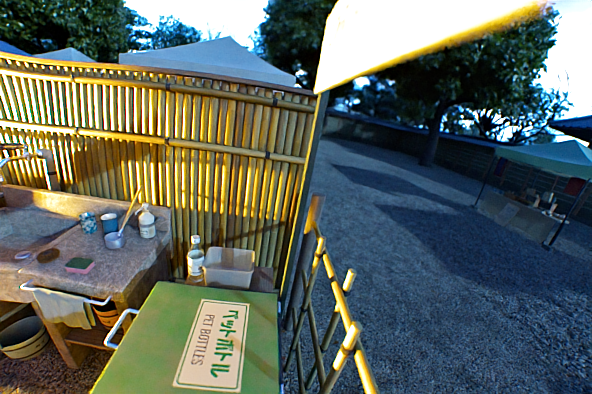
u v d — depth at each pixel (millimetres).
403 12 171
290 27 12987
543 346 1686
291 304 1533
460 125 14230
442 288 2426
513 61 8746
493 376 1403
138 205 1142
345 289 782
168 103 1070
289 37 13584
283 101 1100
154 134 1123
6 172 1097
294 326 1390
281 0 13781
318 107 593
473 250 3498
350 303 2014
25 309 1133
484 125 21617
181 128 1133
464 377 1395
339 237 3205
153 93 1043
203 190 1270
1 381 909
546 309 2203
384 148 25643
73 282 734
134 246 1018
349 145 19116
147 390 445
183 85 1032
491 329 1863
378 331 1745
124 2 14900
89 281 760
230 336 637
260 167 1244
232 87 1071
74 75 944
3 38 10914
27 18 10410
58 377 966
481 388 1307
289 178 1283
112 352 1182
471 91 14446
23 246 999
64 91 983
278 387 523
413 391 1287
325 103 591
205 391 478
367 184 6564
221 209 1319
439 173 13401
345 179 6646
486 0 90
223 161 1214
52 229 1091
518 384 1343
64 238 937
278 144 1204
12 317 1061
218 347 596
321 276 2315
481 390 1297
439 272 2745
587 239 5740
